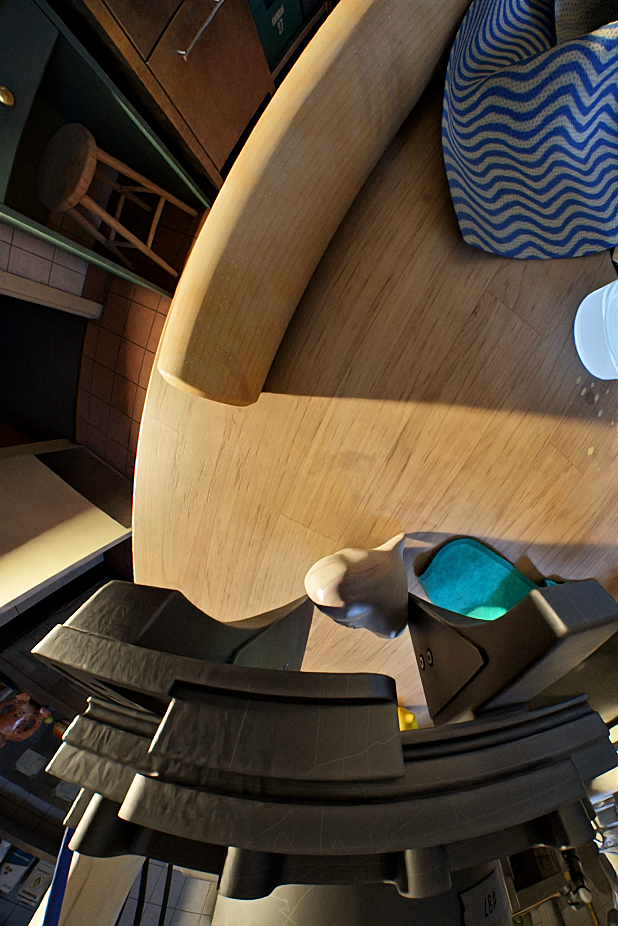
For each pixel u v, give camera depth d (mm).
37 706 541
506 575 160
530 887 550
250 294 66
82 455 909
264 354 87
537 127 55
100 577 1123
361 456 131
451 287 99
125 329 772
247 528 148
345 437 127
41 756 515
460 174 69
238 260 58
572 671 235
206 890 473
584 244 82
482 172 72
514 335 107
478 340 108
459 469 134
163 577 167
